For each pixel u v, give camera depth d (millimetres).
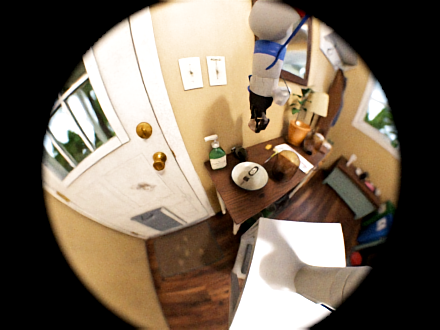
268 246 226
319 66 288
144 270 522
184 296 434
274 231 255
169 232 925
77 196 195
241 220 287
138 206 488
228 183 394
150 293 358
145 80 169
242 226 932
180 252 767
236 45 184
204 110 336
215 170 453
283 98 160
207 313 315
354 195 602
